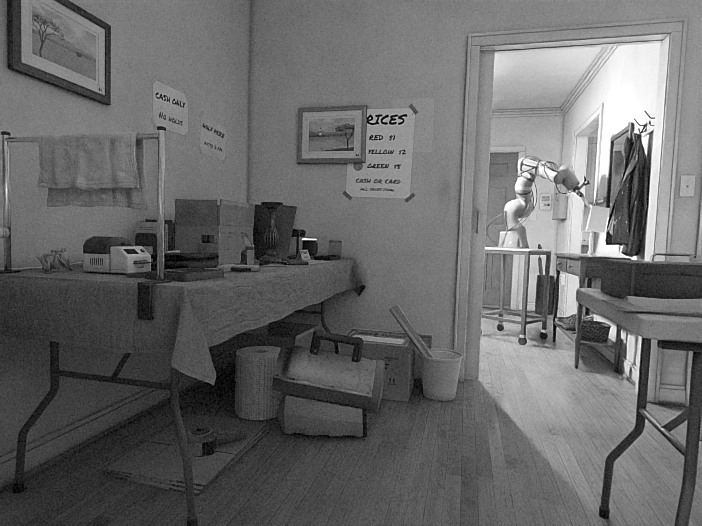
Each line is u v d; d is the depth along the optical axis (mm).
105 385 1963
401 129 2851
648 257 2607
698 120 2457
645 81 3001
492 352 3612
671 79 2466
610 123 3719
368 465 1762
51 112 1650
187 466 1339
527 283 3853
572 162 4959
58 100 1676
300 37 2984
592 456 1896
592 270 3161
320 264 2275
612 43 2611
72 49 1701
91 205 1307
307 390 1969
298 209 3051
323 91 2965
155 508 1446
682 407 2510
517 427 2168
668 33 2470
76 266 1693
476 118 2739
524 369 3159
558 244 5593
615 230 2929
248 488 1577
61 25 1650
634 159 2890
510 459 1847
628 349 3075
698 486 1685
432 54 2783
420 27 2792
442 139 2795
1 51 1466
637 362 2695
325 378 1960
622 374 3082
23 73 1534
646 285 1145
